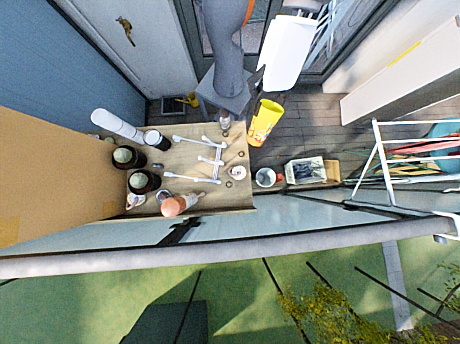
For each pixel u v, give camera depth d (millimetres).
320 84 1610
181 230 394
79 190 342
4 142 224
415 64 885
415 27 880
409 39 963
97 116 346
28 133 255
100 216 394
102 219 400
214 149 545
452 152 749
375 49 1036
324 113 1540
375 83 1154
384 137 1531
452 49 723
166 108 1431
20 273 249
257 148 1446
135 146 535
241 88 738
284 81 229
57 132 302
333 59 1280
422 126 1576
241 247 273
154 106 1469
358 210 482
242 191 527
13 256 268
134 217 442
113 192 448
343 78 1349
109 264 258
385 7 858
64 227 303
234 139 555
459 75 749
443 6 765
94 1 657
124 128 409
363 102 1261
